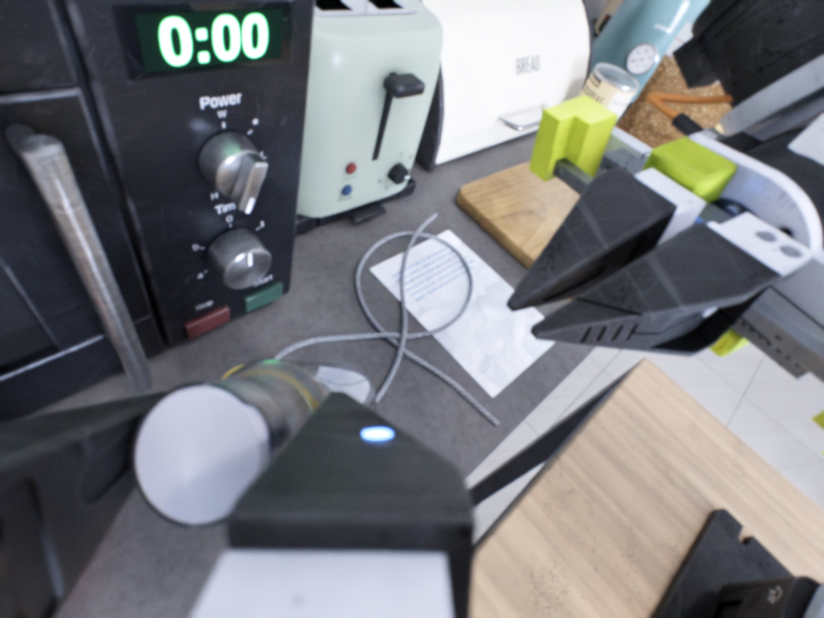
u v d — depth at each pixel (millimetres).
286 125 256
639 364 458
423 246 496
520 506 334
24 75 161
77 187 160
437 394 386
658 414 423
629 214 140
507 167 646
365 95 369
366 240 479
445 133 560
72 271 231
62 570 68
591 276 145
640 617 309
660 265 128
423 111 436
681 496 375
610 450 384
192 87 204
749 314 142
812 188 142
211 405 81
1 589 58
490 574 300
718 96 200
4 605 58
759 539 370
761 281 118
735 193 151
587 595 308
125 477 82
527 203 570
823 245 143
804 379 1973
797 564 365
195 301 313
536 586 303
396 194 512
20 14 150
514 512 330
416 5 404
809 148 149
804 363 133
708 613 313
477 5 553
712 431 427
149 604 255
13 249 203
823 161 147
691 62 209
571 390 1600
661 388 444
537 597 299
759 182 144
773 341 139
